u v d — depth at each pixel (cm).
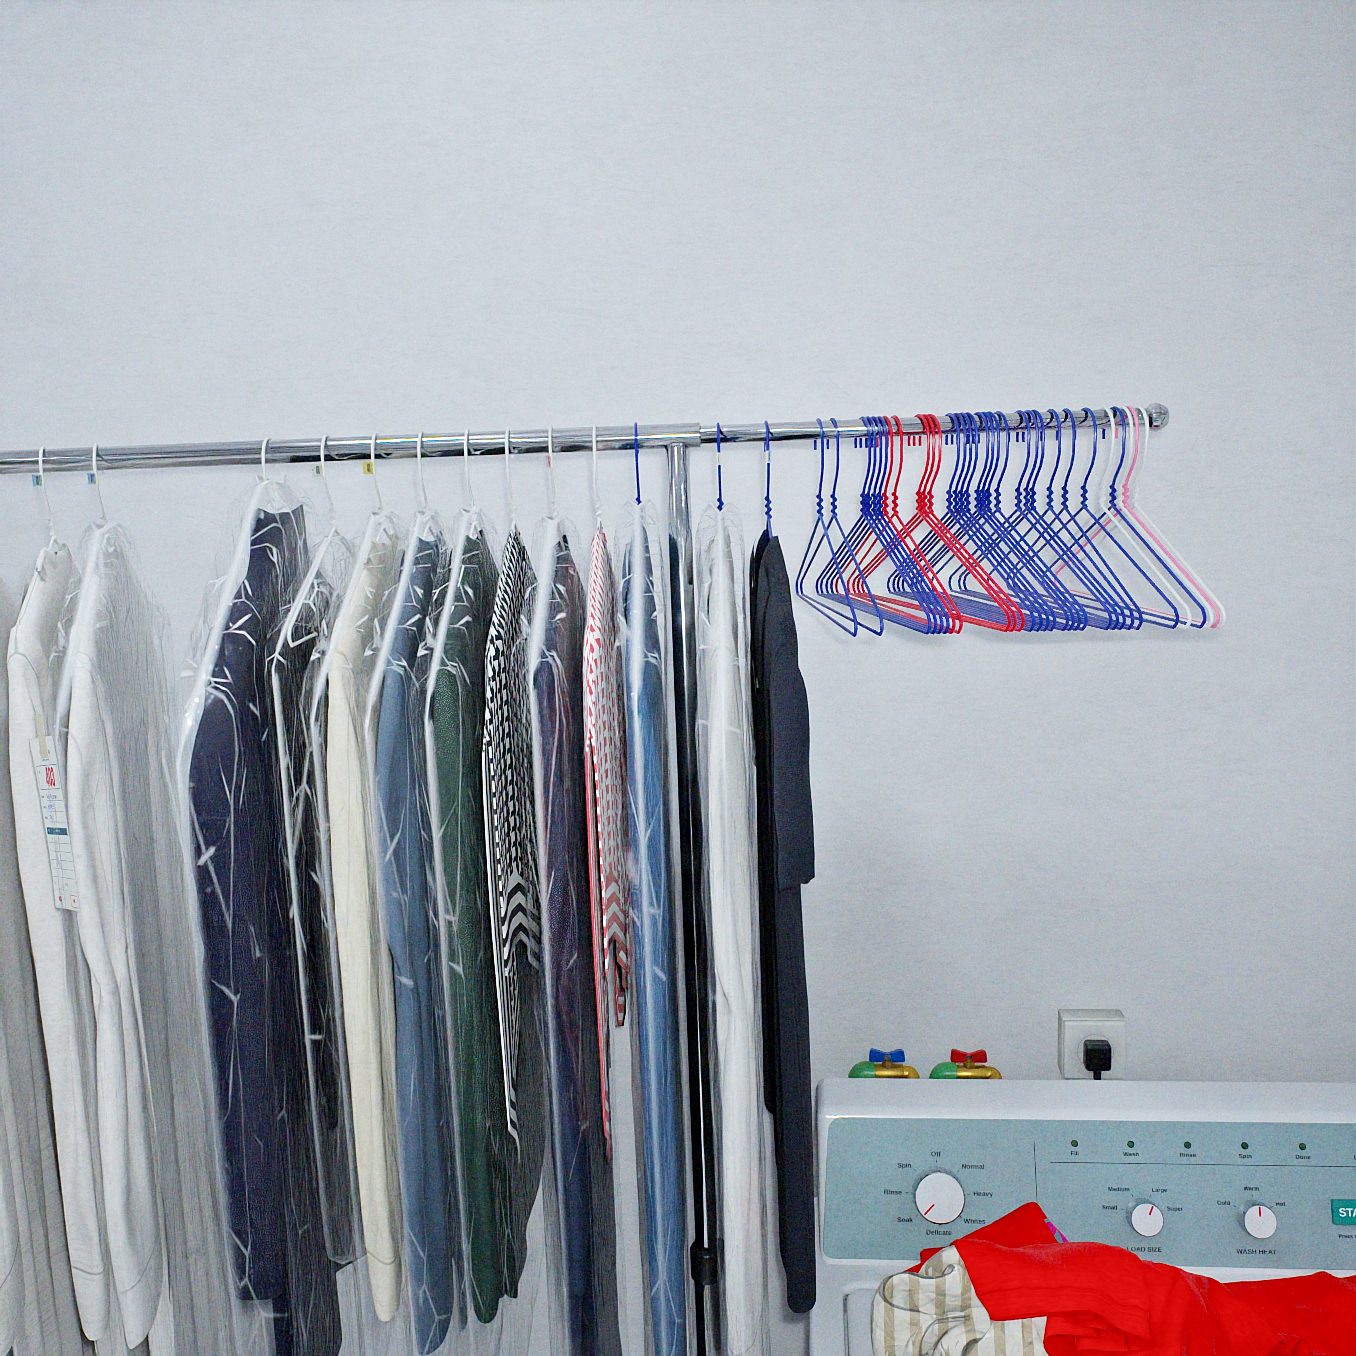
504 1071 118.1
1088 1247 127.1
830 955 188.1
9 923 142.2
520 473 181.4
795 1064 119.1
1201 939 182.7
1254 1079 185.1
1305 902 180.5
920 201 170.9
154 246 181.2
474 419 180.8
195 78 177.1
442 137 175.2
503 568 125.7
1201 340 170.3
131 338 183.5
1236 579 174.6
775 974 126.3
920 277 172.3
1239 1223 143.0
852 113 169.9
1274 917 181.3
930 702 181.0
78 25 177.4
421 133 175.4
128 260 181.8
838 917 187.1
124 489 187.0
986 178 169.7
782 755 109.8
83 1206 128.2
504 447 133.7
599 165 173.9
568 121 173.4
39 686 125.5
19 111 180.0
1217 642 176.1
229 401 183.6
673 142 172.6
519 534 139.1
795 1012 118.7
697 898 139.4
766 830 135.1
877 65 168.7
